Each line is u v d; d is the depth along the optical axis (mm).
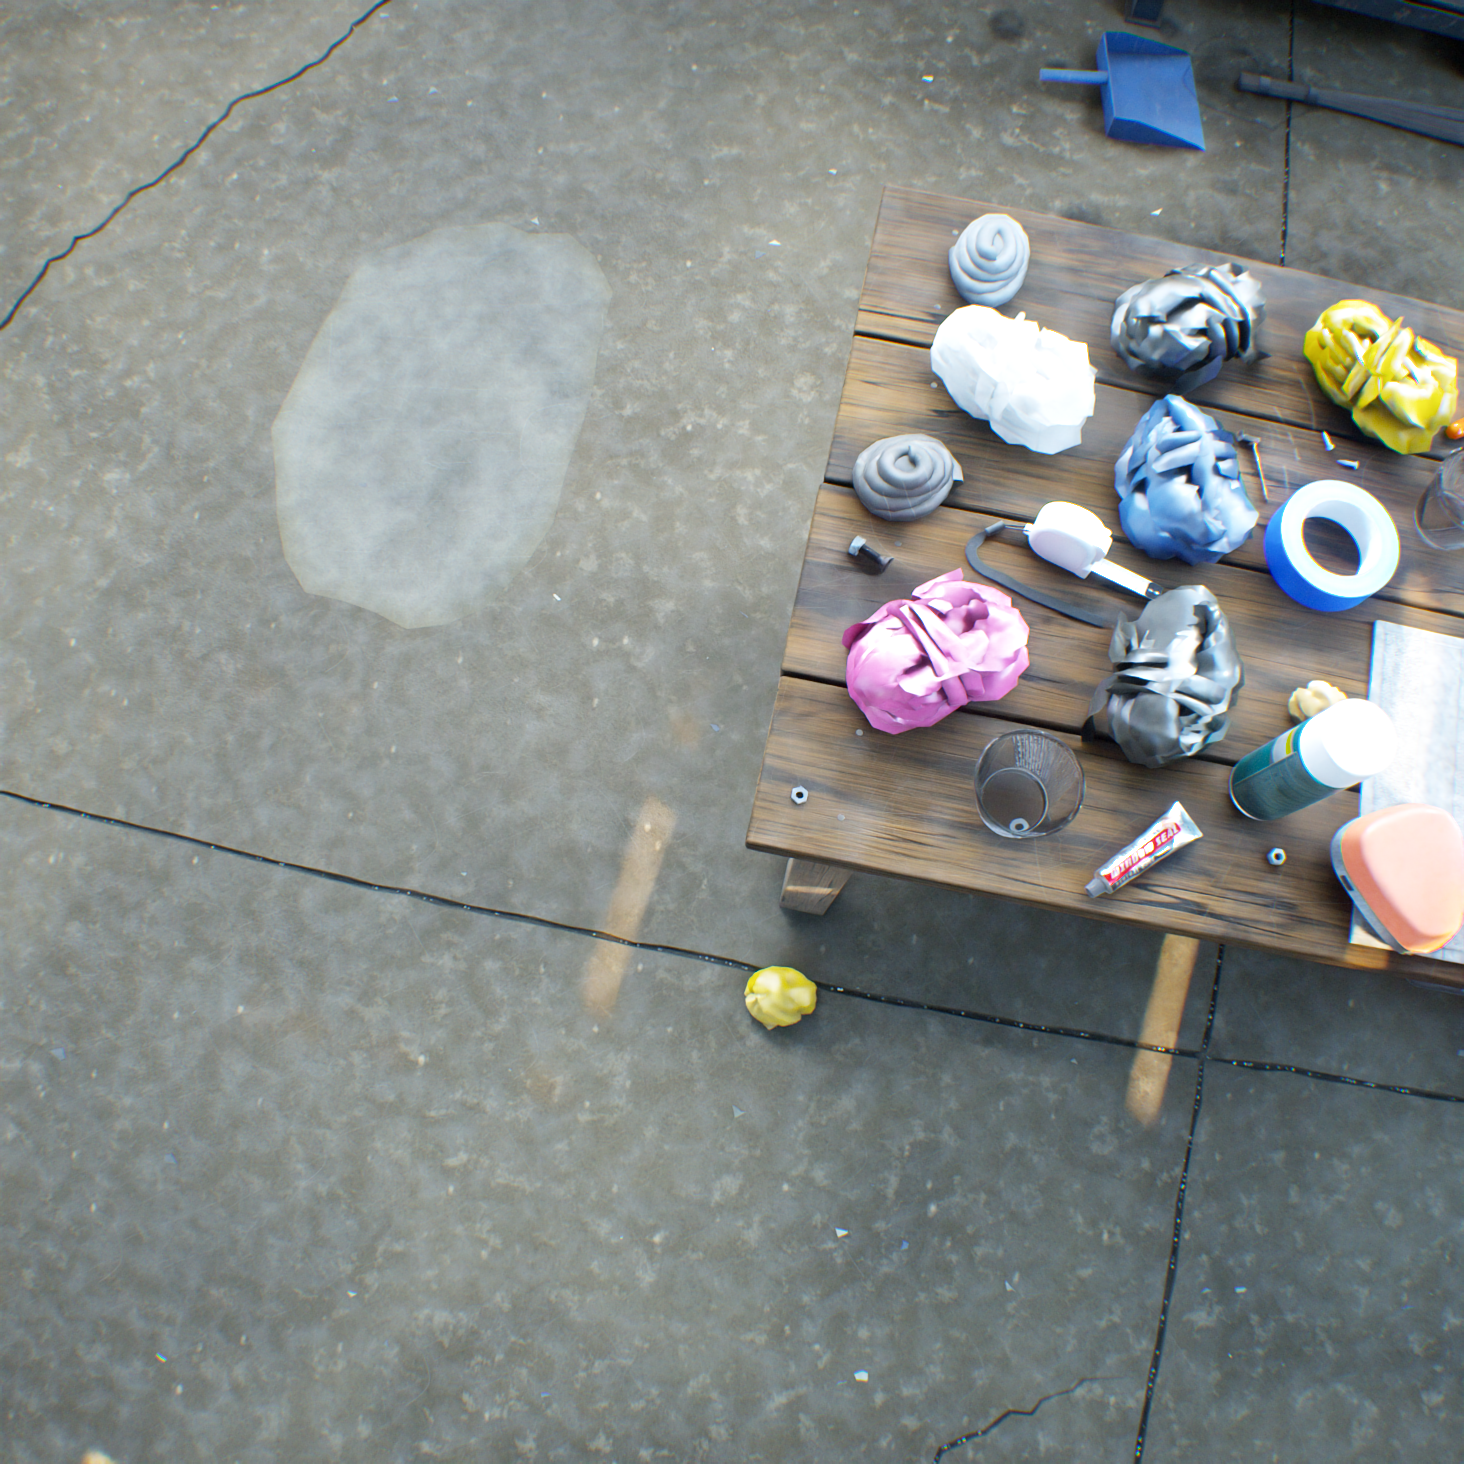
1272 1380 1629
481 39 2262
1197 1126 1728
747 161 2173
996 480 1128
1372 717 872
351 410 2047
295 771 1884
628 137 2191
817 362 2059
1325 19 2270
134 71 2266
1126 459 1098
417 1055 1770
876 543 1112
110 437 2044
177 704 1915
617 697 1909
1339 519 1107
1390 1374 1625
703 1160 1728
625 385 2052
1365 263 2111
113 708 1915
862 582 1102
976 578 1102
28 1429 1624
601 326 2083
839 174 2163
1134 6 2238
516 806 1866
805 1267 1686
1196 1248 1682
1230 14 2270
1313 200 2147
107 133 2225
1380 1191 1695
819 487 1129
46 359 2090
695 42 2251
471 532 1984
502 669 1923
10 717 1913
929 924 1812
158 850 1853
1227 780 1051
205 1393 1642
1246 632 1086
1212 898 1024
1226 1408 1620
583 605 1949
